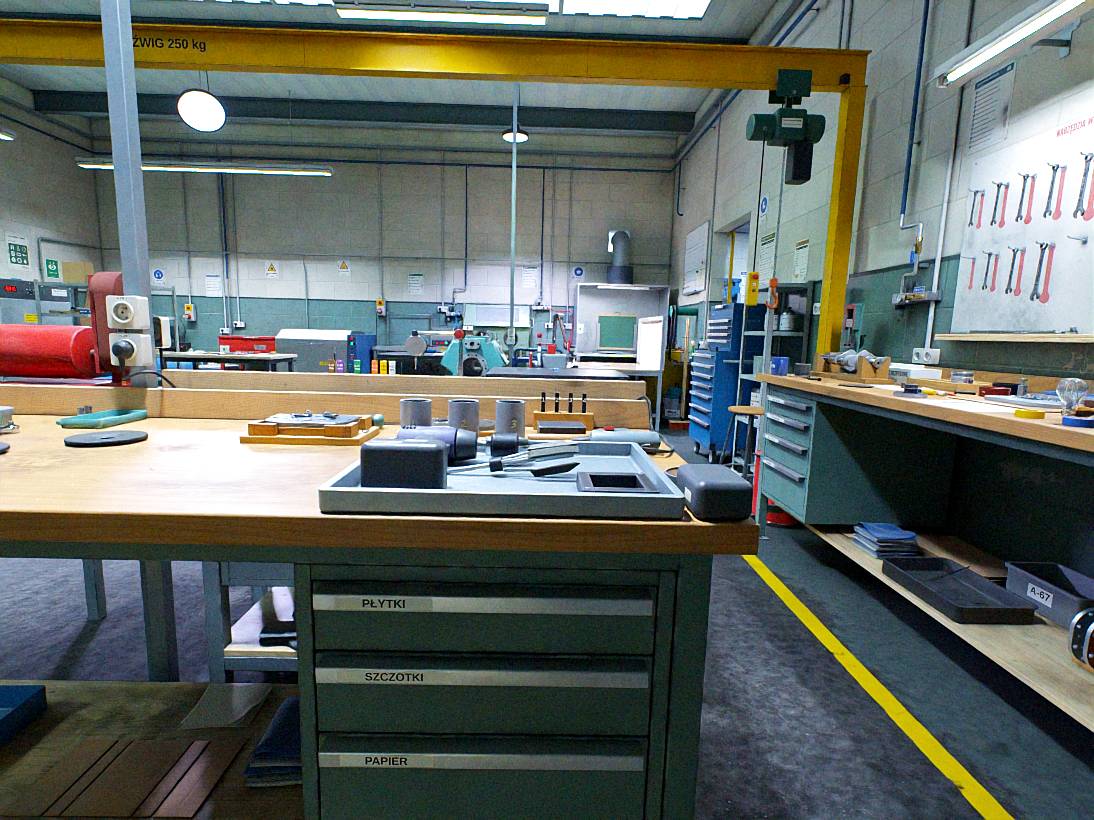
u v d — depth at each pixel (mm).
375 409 1341
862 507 2565
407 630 746
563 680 728
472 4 4055
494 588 734
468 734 774
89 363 1487
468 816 788
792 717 1633
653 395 7153
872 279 3294
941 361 2718
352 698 760
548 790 784
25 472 830
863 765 1455
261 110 7100
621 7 4815
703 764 1444
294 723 1177
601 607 714
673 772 781
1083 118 2017
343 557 728
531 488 802
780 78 3252
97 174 8032
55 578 2390
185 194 8089
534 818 790
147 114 7046
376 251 8243
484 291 8349
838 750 1506
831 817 1294
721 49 3270
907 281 2982
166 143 7985
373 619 744
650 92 6587
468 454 924
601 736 777
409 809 785
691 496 707
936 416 1679
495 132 8027
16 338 1430
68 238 7609
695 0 4687
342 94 6868
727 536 685
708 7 4755
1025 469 2241
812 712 1657
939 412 1667
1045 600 1852
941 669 1894
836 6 3771
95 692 1356
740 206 5480
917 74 2861
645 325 7311
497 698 763
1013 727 1615
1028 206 2234
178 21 5289
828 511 2566
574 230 8240
